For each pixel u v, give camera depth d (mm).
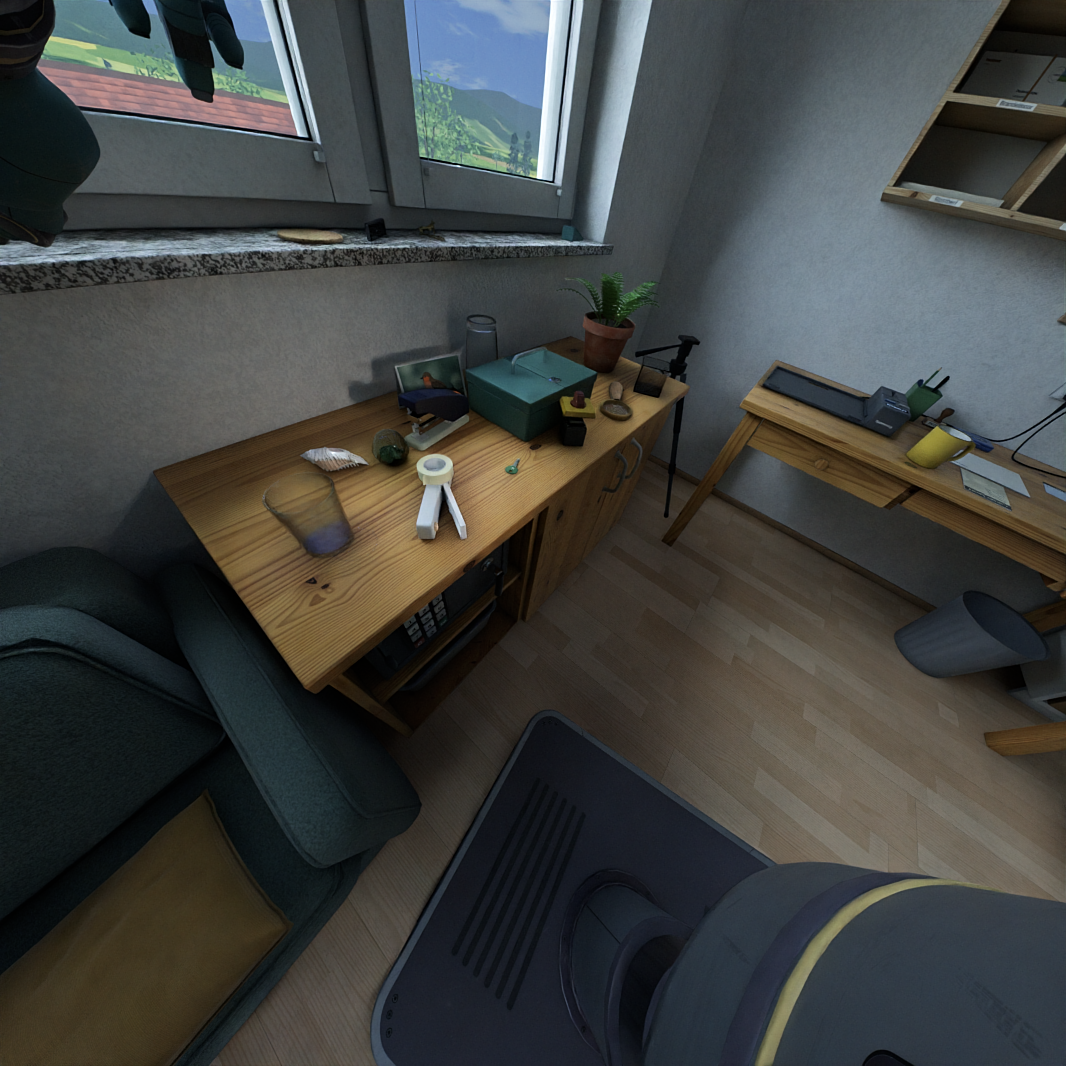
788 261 1161
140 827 438
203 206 457
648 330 1594
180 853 389
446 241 643
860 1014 112
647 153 935
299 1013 583
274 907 387
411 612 403
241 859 413
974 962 107
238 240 445
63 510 428
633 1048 303
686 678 1117
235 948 344
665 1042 160
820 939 144
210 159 427
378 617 378
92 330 369
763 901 189
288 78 467
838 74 880
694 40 828
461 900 531
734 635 1256
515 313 885
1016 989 94
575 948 488
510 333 913
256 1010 578
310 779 377
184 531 556
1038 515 773
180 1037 307
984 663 1094
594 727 978
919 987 109
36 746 316
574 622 1200
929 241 944
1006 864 876
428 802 813
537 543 762
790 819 888
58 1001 297
